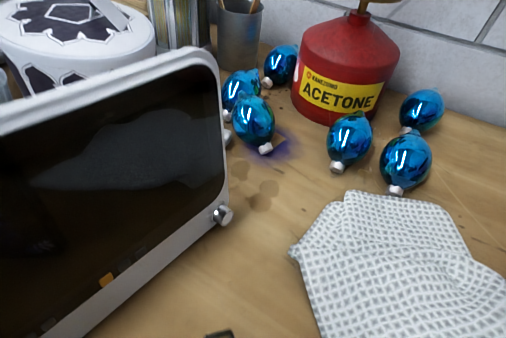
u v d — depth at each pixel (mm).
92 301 243
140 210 235
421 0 498
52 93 169
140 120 203
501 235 372
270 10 629
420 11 506
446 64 527
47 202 179
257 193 374
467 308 275
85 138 181
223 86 451
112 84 185
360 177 413
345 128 393
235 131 415
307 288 289
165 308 273
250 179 389
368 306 279
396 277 286
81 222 201
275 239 333
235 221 343
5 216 167
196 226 309
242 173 395
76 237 203
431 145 478
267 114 402
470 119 539
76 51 360
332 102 453
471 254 349
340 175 412
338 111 461
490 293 283
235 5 556
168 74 207
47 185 176
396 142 386
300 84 476
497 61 493
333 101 452
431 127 472
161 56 210
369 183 407
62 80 372
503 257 351
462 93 538
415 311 272
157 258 282
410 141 379
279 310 282
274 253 321
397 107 544
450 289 292
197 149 257
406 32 530
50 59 355
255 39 538
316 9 583
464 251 346
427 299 280
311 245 329
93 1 374
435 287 287
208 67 232
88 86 176
